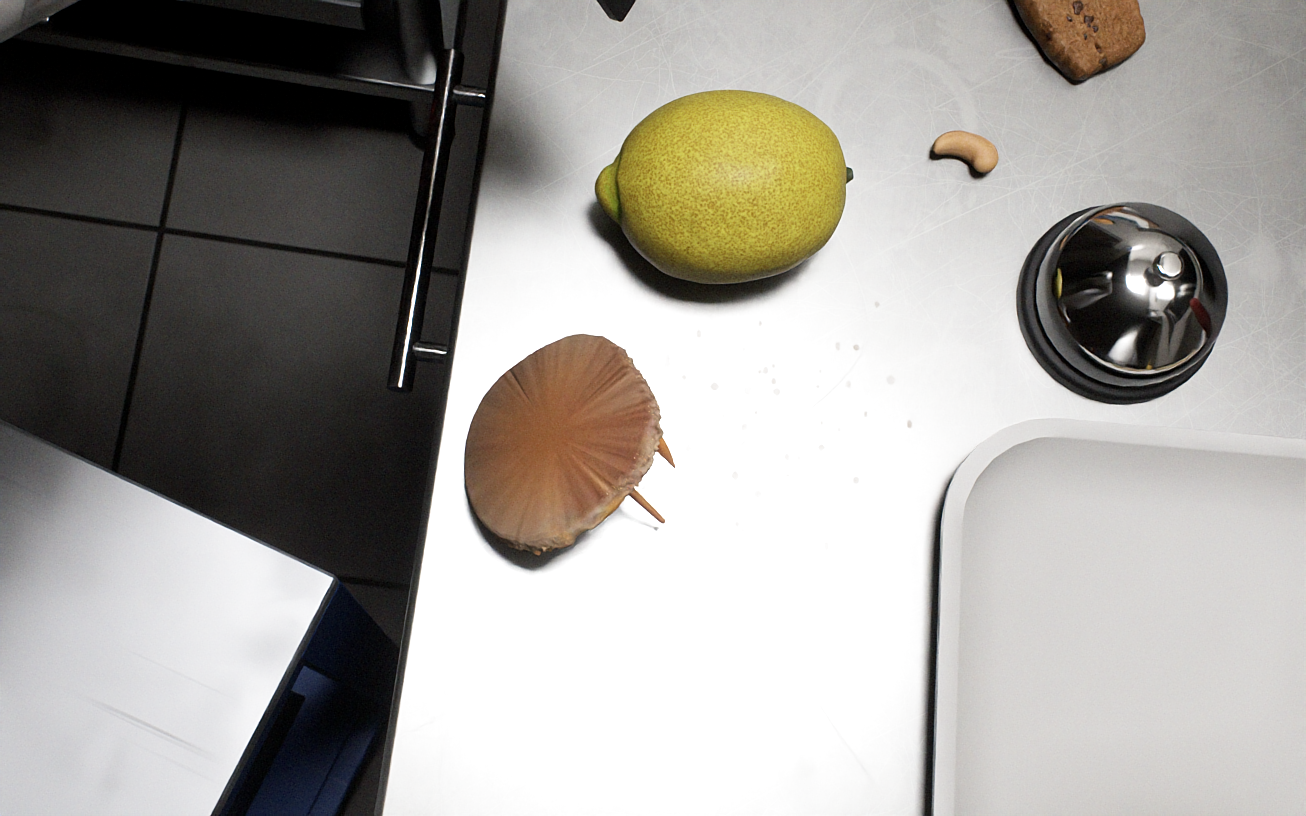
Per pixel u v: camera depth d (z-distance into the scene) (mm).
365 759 1419
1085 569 688
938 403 701
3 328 1573
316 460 1574
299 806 1367
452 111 821
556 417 648
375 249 1620
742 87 722
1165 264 658
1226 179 732
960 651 660
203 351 1585
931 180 721
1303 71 746
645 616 672
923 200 718
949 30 735
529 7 720
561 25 720
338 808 1384
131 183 1612
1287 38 748
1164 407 709
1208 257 684
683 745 663
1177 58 742
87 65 1631
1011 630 680
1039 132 729
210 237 1608
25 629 751
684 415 690
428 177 811
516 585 670
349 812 1513
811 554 683
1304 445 688
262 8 1267
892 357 703
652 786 659
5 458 765
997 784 667
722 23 727
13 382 1564
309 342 1596
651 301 699
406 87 1488
